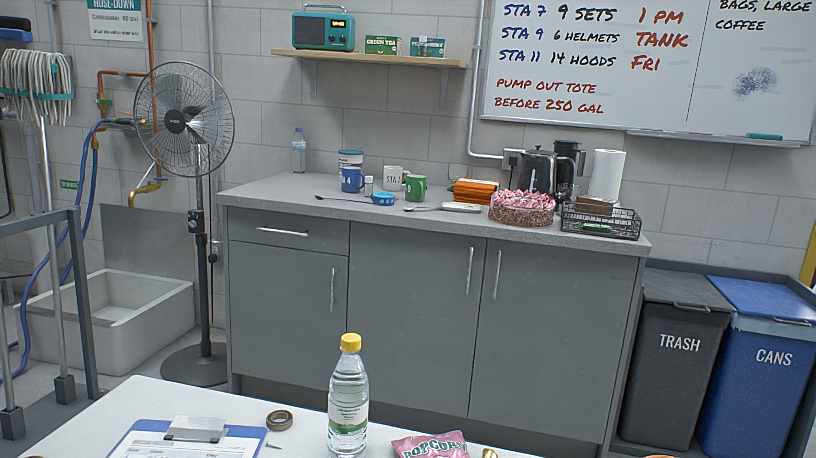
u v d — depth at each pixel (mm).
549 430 1863
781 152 1995
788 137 1967
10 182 2858
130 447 830
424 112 2260
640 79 2030
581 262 1689
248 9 2321
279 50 2099
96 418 900
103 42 2521
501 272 1757
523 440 1970
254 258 1959
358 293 1898
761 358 1827
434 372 1909
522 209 1688
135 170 2660
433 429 2046
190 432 863
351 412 798
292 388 2148
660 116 2046
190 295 2717
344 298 1916
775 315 1765
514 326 1795
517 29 2083
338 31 2112
